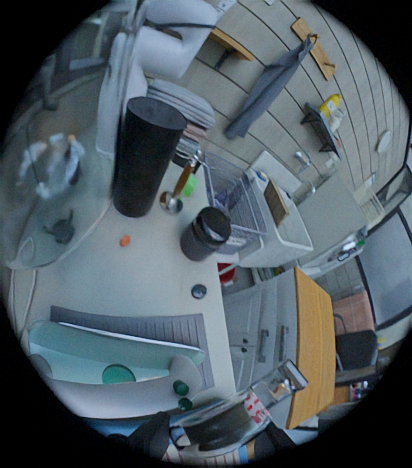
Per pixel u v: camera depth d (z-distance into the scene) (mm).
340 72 366
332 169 965
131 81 212
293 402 274
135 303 215
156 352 149
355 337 851
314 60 363
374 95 378
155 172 220
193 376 102
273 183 676
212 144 746
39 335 58
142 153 181
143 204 268
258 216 766
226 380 211
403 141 564
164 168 232
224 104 580
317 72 410
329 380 402
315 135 721
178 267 300
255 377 497
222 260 718
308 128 685
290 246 679
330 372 441
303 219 1140
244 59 376
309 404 276
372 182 1142
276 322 628
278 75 434
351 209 774
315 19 183
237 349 717
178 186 322
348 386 695
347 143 747
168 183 405
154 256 282
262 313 746
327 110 504
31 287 102
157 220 327
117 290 208
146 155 185
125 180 214
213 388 191
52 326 86
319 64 364
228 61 420
